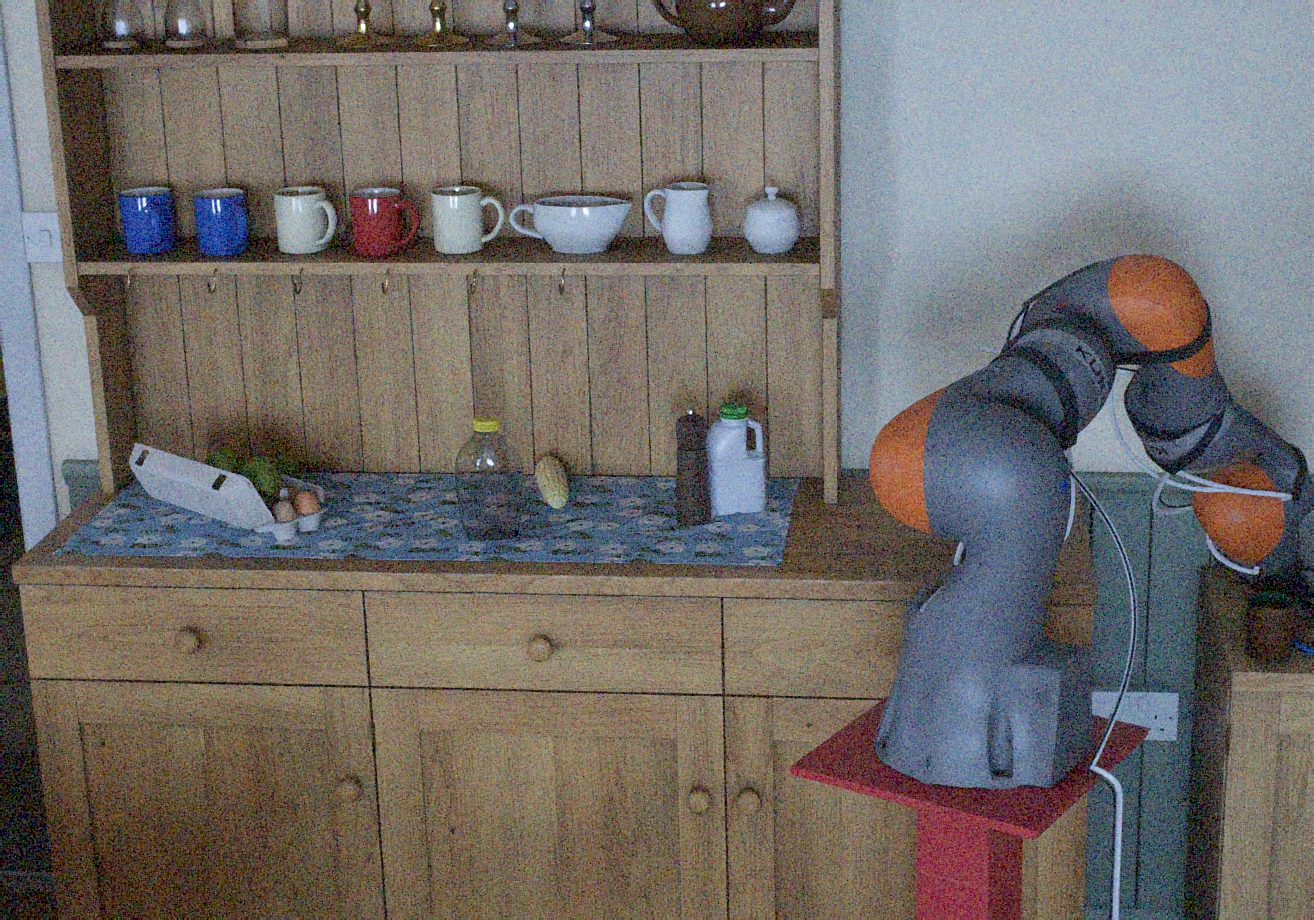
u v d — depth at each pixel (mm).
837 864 3401
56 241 3742
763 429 3664
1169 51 3448
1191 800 3765
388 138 3592
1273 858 3368
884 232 3585
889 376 3655
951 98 3509
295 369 3729
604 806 3418
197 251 3575
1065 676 2681
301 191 3578
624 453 3705
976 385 2753
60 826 3532
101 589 3399
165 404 3775
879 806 3364
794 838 3396
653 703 3348
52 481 3876
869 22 3488
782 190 3542
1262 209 3503
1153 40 3446
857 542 3387
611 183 3571
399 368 3707
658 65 3506
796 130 3511
